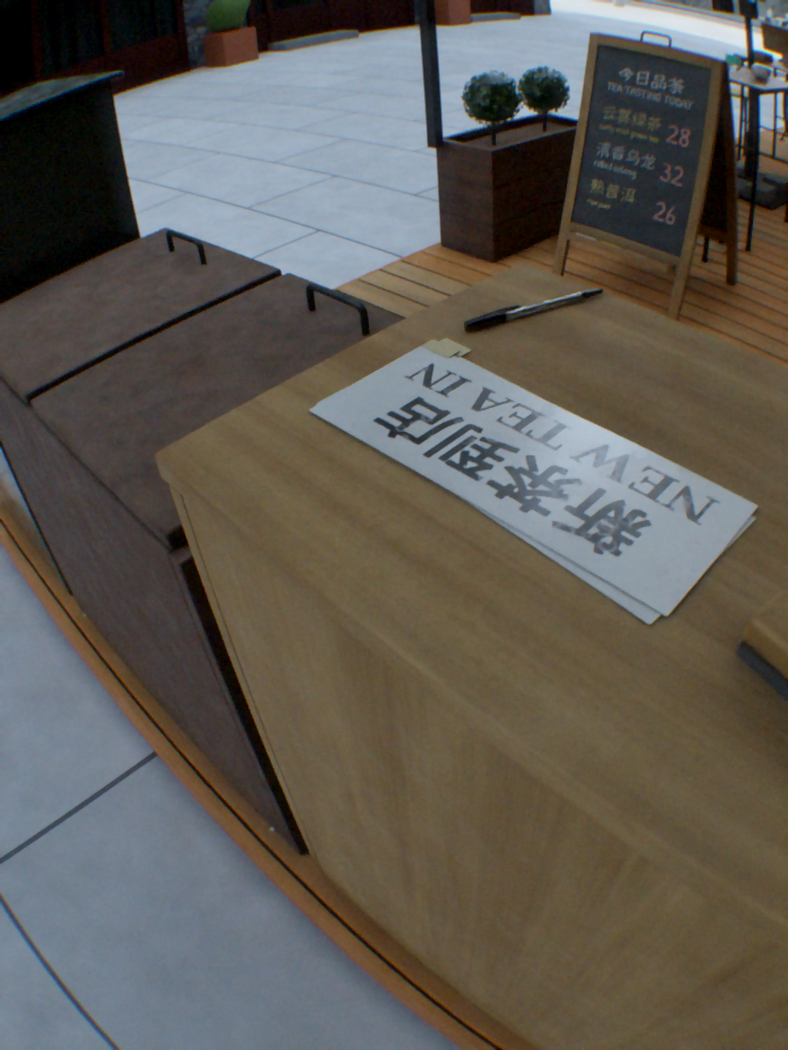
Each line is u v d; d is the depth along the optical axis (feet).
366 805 2.097
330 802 2.415
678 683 1.232
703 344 2.020
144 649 3.616
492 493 1.606
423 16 6.783
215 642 2.445
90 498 2.698
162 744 4.192
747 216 9.605
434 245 8.949
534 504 1.572
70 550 3.864
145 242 3.933
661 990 1.335
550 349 2.029
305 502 1.638
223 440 1.825
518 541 1.509
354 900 3.366
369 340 2.122
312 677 1.796
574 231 7.623
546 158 8.174
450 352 2.030
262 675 2.139
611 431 1.748
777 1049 1.093
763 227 9.308
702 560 1.422
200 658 2.662
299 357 2.832
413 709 1.438
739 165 10.766
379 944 3.265
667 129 6.420
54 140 3.471
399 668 1.373
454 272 8.328
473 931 2.086
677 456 1.668
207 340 2.996
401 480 1.669
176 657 3.032
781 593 1.213
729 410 1.786
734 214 7.144
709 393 1.843
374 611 1.404
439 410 1.837
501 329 2.122
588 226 7.505
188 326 3.105
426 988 3.071
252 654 2.095
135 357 2.954
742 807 1.044
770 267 8.299
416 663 1.315
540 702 1.233
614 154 6.957
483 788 1.399
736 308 7.529
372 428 1.801
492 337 2.092
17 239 3.640
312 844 3.181
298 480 1.693
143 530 2.303
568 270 8.242
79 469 2.595
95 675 5.205
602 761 1.140
